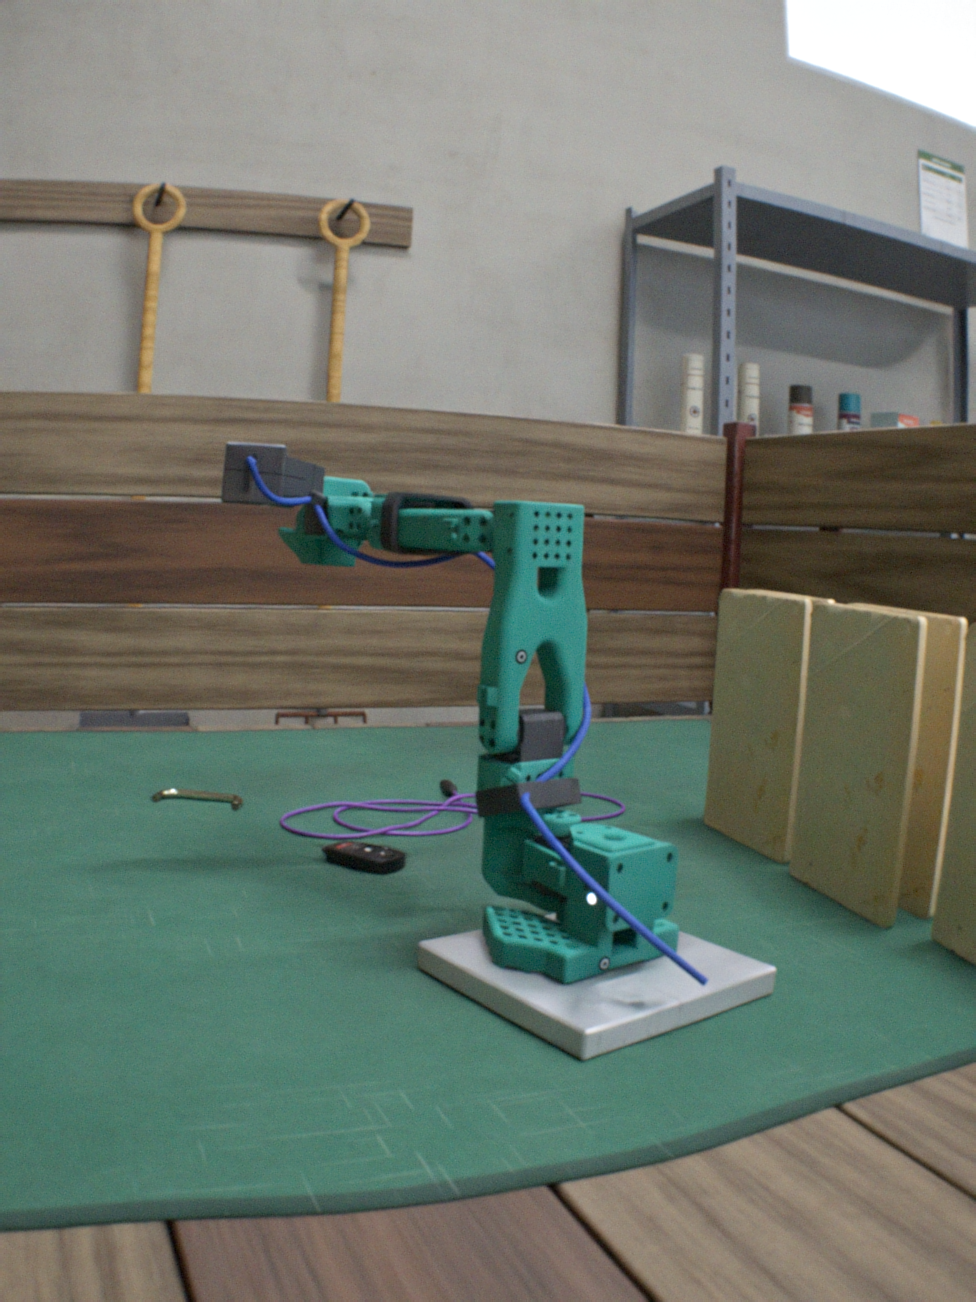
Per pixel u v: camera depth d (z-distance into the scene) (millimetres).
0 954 596
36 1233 340
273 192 2399
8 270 2203
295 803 1011
